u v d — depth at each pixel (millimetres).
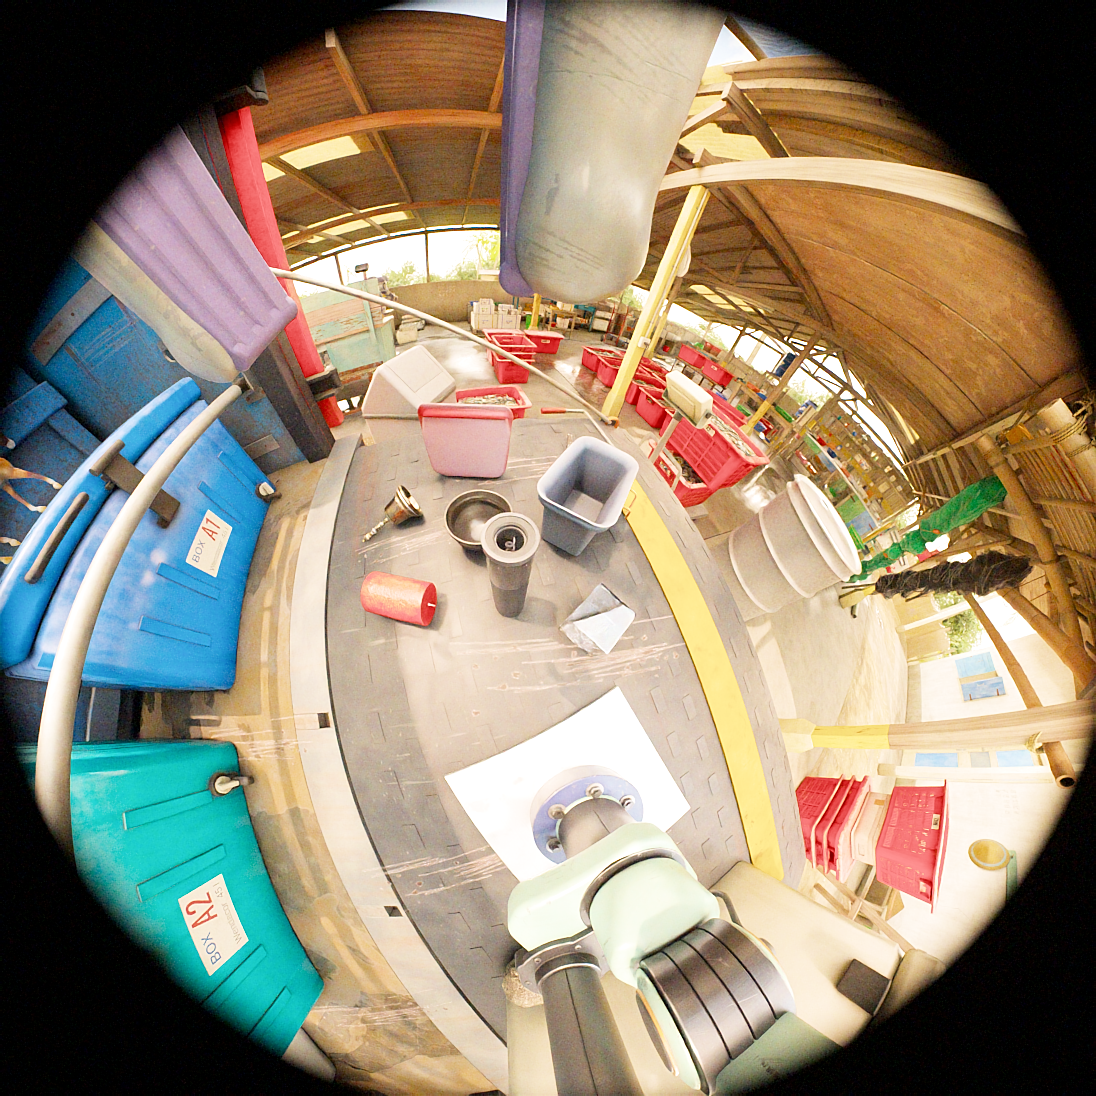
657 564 479
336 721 239
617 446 677
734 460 949
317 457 459
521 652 360
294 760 170
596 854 109
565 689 342
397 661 311
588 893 76
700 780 274
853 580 1573
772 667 1172
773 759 301
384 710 268
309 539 365
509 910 67
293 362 259
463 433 404
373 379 627
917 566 755
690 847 198
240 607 244
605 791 224
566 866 104
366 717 254
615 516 343
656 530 525
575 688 345
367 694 272
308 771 171
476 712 300
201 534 161
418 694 295
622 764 280
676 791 256
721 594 512
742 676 392
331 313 919
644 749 295
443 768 246
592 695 343
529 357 2018
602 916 52
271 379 226
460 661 335
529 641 371
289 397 286
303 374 307
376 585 296
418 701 290
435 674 317
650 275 3498
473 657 342
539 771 263
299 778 158
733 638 444
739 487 2149
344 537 387
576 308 4440
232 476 235
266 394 241
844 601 1660
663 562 485
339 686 263
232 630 210
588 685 349
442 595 379
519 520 217
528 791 244
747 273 1827
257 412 267
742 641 459
